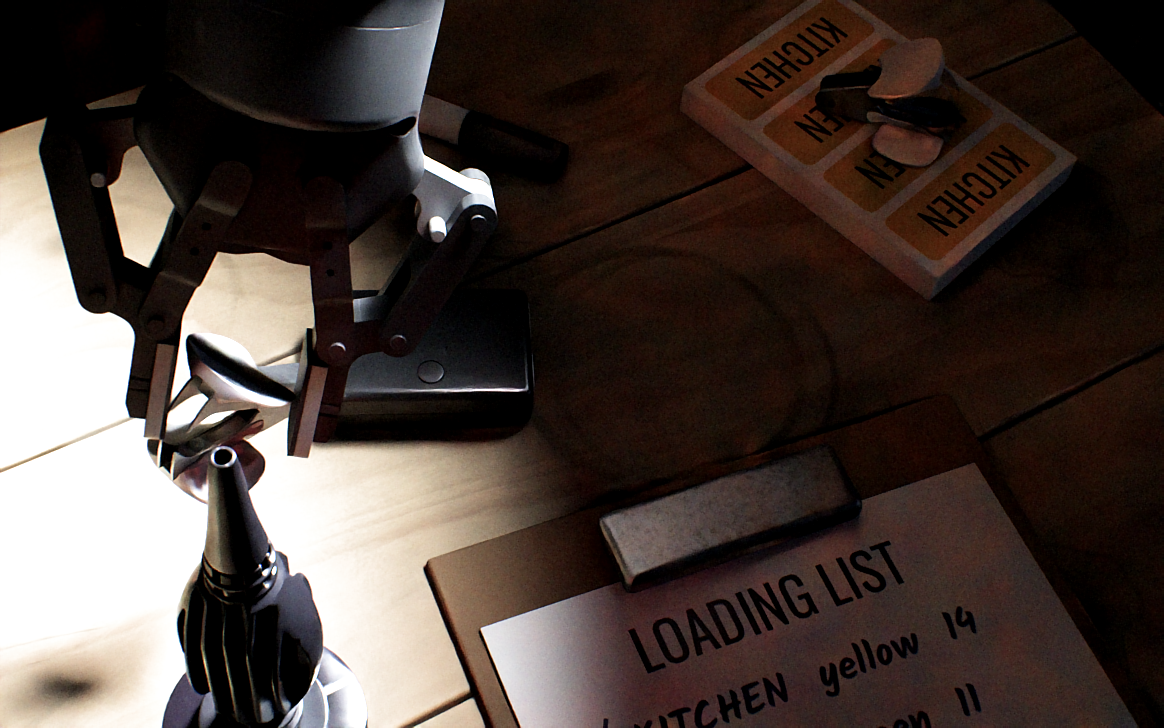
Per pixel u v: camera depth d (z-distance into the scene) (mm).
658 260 740
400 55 470
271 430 673
